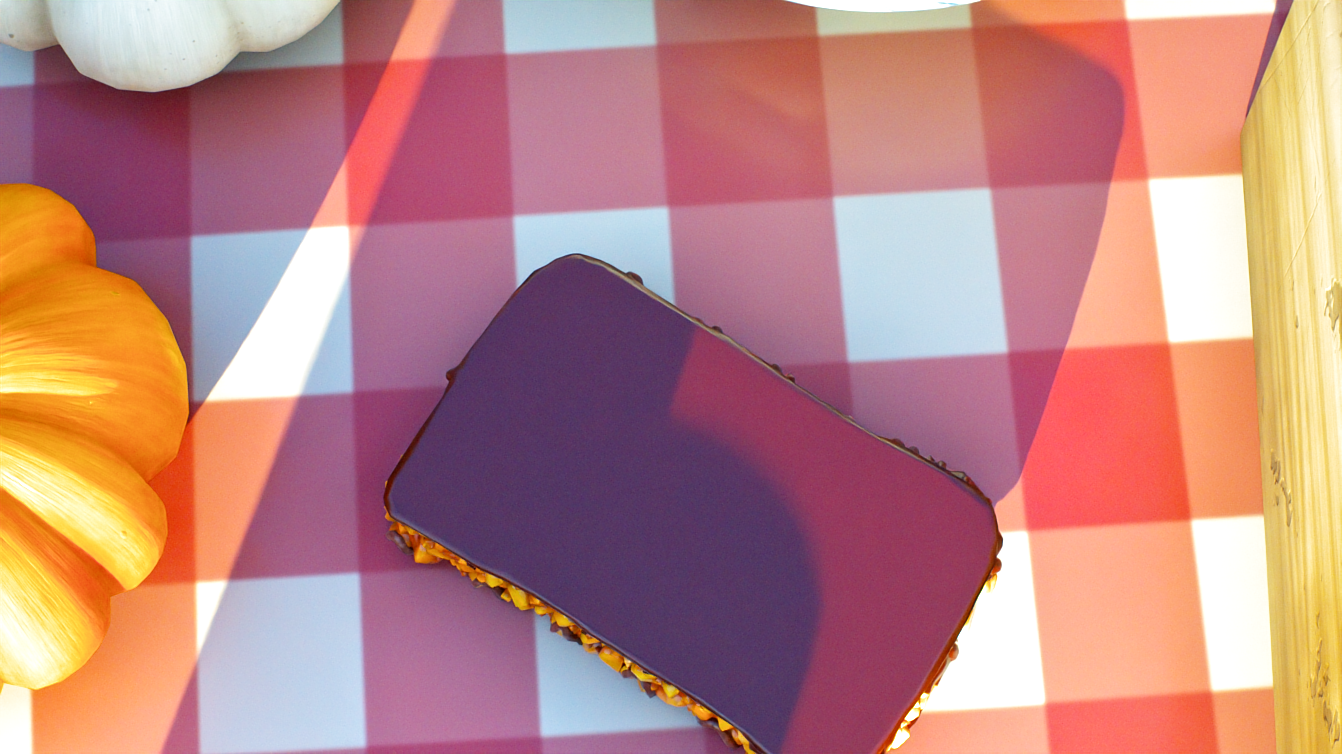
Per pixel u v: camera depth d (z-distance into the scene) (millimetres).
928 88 542
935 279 530
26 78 542
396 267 530
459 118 540
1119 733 504
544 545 494
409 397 522
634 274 512
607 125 540
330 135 539
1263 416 516
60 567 469
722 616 490
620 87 542
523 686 506
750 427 501
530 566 493
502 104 541
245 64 543
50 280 480
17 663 473
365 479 518
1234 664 508
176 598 510
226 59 523
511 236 532
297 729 503
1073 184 536
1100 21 547
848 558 493
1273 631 506
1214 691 506
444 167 537
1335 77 463
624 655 489
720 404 502
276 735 503
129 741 502
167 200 534
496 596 511
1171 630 510
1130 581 512
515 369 504
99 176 536
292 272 530
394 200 535
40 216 486
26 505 466
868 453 499
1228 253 532
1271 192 510
